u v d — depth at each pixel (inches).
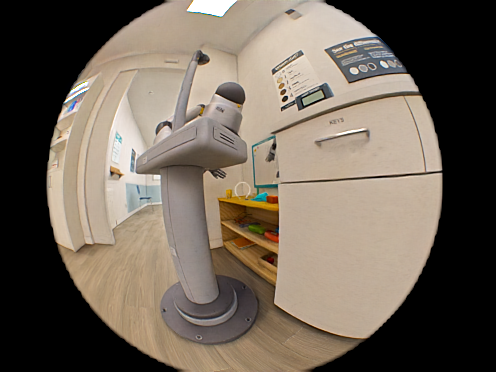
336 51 12.18
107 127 28.85
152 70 38.90
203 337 7.00
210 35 35.86
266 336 8.41
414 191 2.28
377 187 5.64
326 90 10.14
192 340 5.75
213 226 47.42
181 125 15.41
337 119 8.07
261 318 13.22
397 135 3.36
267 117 40.78
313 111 9.68
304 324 9.30
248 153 51.89
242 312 14.13
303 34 16.85
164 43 29.41
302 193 12.17
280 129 13.92
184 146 9.45
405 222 2.83
